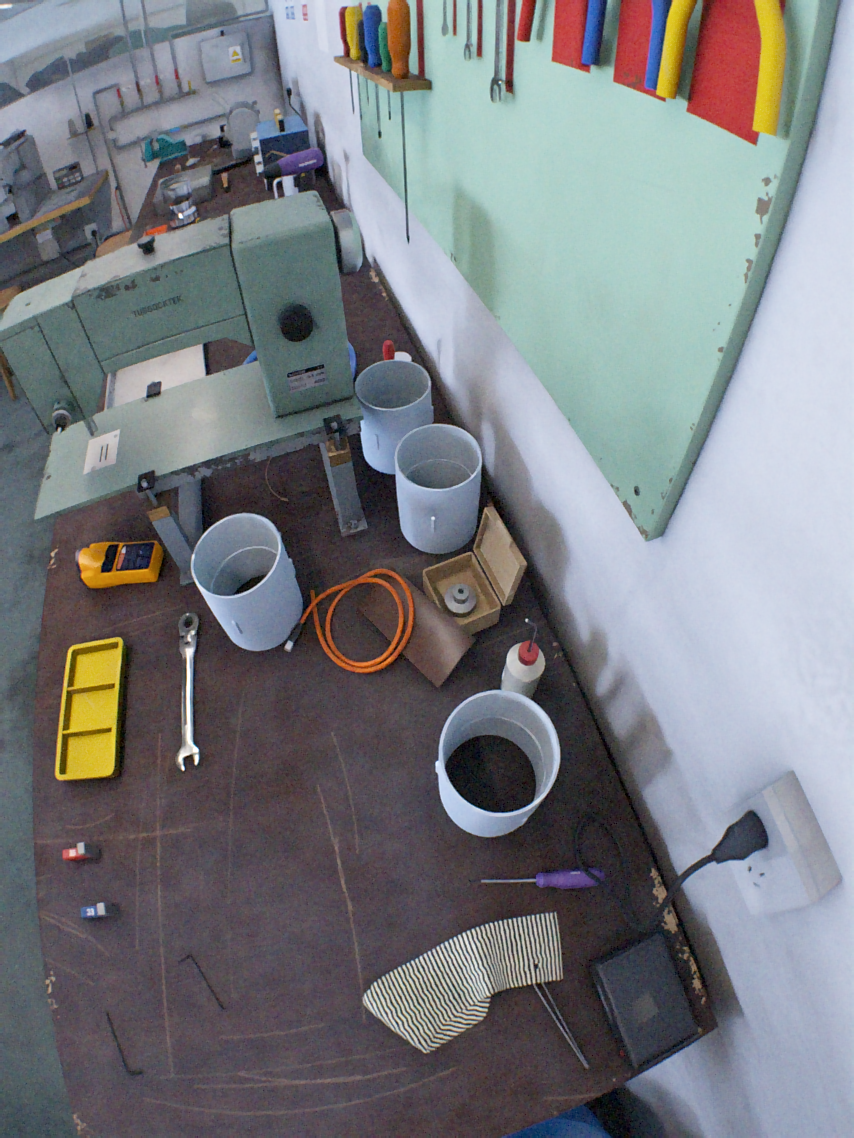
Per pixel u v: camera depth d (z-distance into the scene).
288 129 1.578
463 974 0.453
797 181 0.202
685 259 0.288
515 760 0.592
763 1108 0.330
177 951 0.463
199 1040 0.408
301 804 0.567
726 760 0.391
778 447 0.278
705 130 0.230
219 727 0.618
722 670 0.380
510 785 0.576
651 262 0.320
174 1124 0.344
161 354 0.551
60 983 0.421
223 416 0.685
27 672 1.552
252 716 0.627
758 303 0.261
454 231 0.662
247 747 0.604
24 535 1.906
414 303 1.037
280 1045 0.413
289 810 0.563
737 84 0.194
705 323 0.290
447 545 0.746
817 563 0.266
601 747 0.595
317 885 0.515
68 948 0.447
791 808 0.294
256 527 0.663
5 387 2.574
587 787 0.570
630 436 0.410
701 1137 0.467
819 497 0.255
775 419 0.275
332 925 0.491
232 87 2.645
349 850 0.538
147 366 1.055
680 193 0.270
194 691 0.645
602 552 0.544
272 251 0.509
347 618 0.704
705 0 0.181
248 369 0.743
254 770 0.589
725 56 0.191
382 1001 0.433
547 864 0.523
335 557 0.760
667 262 0.305
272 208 0.543
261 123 1.695
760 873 0.311
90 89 2.273
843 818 0.261
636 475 0.416
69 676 0.633
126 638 0.688
